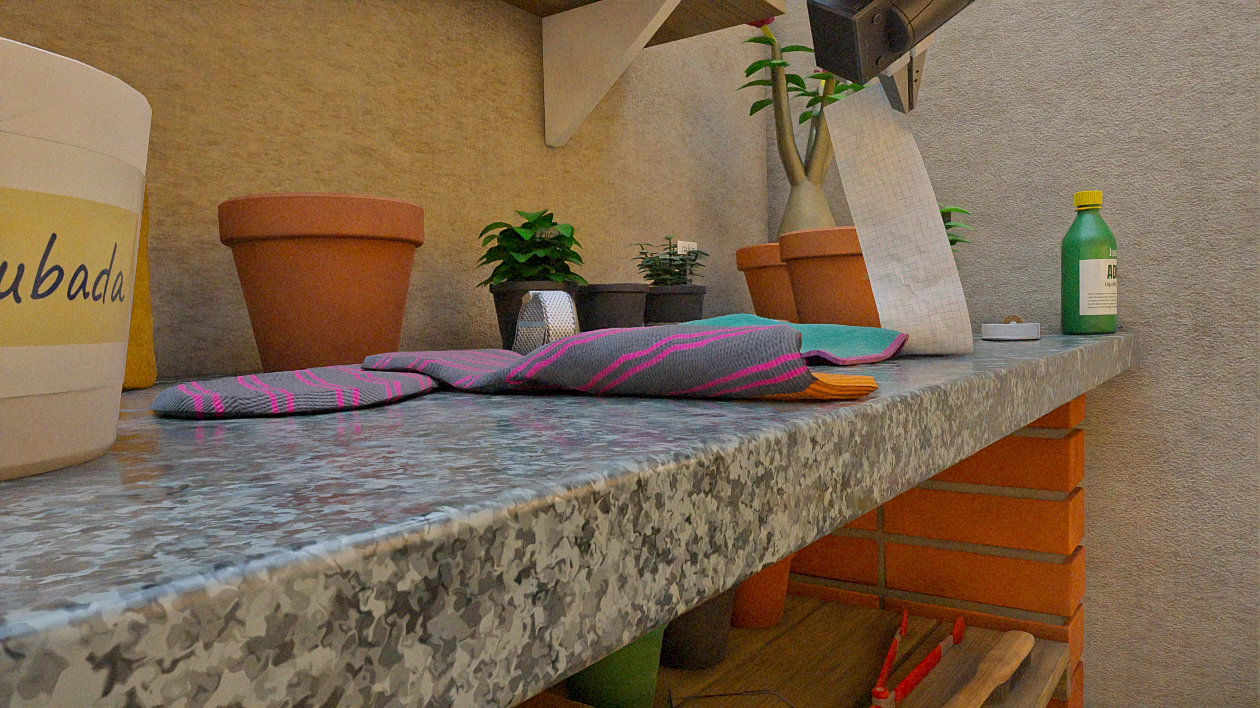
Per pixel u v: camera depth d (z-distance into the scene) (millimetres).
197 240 634
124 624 102
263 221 519
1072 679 1052
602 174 1033
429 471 183
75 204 192
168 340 617
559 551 166
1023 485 1040
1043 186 1155
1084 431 1142
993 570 1065
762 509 236
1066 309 1046
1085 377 715
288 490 166
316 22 714
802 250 822
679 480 201
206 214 640
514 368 366
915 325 588
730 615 984
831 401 311
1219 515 1060
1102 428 1129
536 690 162
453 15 838
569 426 256
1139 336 1100
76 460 204
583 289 845
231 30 655
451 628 143
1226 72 1034
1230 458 1051
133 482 179
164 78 614
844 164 610
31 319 185
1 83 173
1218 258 1048
